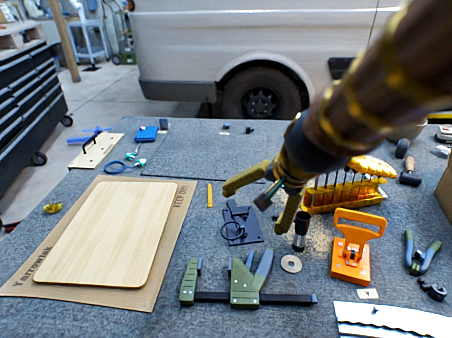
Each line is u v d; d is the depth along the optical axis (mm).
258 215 920
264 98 2670
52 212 948
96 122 3469
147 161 1211
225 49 2433
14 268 777
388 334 607
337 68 2375
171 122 1531
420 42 156
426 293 685
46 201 1010
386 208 930
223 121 1523
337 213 741
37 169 2640
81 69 5562
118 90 4437
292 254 790
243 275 709
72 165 1186
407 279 714
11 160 2154
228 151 1249
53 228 898
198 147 1288
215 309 666
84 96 4258
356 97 228
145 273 734
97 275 732
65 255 788
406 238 800
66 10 6211
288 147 397
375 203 941
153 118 1576
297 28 2276
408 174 1021
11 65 2279
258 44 2381
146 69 2647
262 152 1235
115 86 4606
